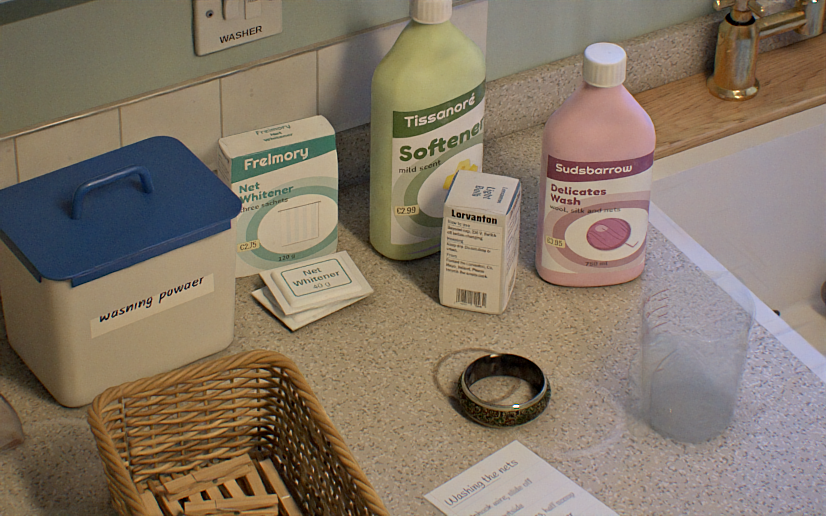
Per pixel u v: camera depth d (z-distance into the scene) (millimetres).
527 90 2398
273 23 2203
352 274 2192
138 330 2056
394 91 2138
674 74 2493
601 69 2092
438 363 2123
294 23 2227
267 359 1976
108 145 2181
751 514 1973
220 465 1963
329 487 1917
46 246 2006
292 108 2270
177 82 2193
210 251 2056
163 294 2050
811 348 2164
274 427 2006
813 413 2076
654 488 1997
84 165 2101
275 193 2182
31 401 2075
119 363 2064
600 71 2094
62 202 2056
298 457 1966
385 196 2204
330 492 1913
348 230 2282
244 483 1987
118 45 2139
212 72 2208
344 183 2336
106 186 2076
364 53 2280
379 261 2243
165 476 2001
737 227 2472
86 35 2115
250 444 2015
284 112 2267
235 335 2152
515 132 2420
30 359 2092
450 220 2134
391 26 2279
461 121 2185
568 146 2127
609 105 2111
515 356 2095
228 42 2188
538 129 2425
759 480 2006
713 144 2425
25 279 2027
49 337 2026
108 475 1919
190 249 2041
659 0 2454
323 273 2191
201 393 2087
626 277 2214
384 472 2008
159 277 2037
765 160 2442
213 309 2095
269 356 1977
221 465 1963
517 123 2414
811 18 2479
